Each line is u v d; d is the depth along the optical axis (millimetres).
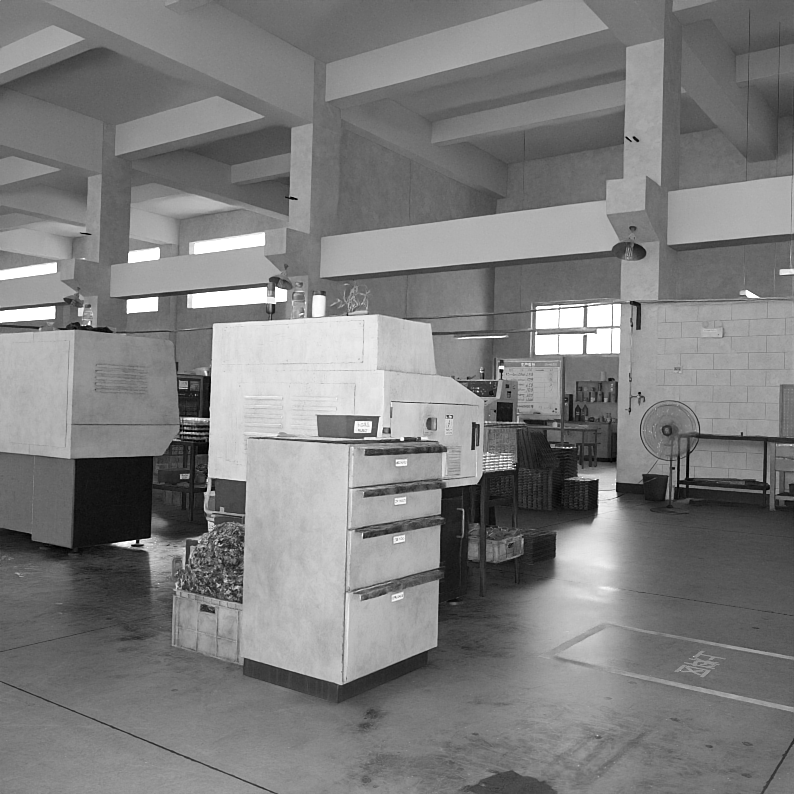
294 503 2888
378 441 2990
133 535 5603
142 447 5617
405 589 3007
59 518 5307
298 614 2862
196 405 11497
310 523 2842
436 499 3170
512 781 2215
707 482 9692
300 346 3894
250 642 2994
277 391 3972
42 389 5370
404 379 3732
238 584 3178
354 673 2768
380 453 2815
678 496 9828
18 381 5542
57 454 5255
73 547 5234
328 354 3790
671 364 10343
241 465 4106
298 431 3885
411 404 3780
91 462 5331
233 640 3153
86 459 5302
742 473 9812
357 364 3693
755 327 9776
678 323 10307
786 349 9571
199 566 3297
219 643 3195
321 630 2799
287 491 2909
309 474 2851
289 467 2907
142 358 5608
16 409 5546
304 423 3864
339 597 2757
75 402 5198
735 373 9892
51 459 5380
